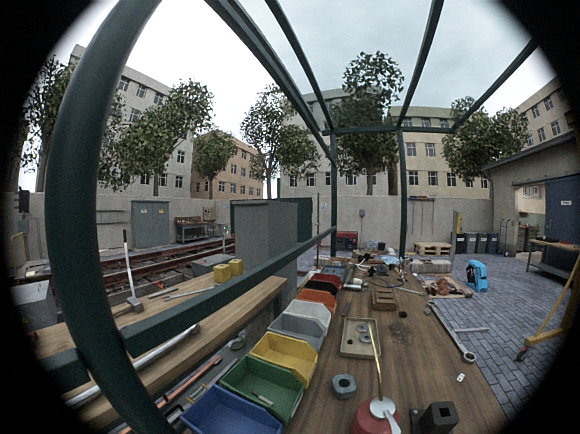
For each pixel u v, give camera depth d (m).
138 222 4.167
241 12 0.515
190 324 0.241
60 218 0.082
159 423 0.122
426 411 0.162
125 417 0.085
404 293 0.781
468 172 6.854
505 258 2.866
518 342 0.638
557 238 1.254
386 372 0.330
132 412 0.095
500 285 1.744
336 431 0.190
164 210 5.083
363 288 0.898
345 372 0.356
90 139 0.105
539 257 2.174
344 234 5.415
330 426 0.203
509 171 2.893
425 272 2.961
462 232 4.117
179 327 0.219
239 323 0.614
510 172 2.855
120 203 3.927
